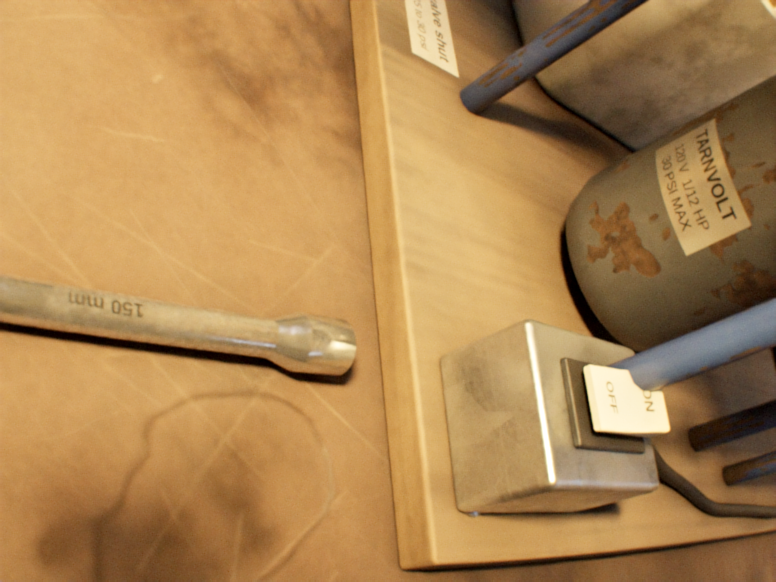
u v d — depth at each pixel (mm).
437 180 308
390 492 254
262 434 228
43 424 182
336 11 337
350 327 244
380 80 311
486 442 241
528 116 385
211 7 282
